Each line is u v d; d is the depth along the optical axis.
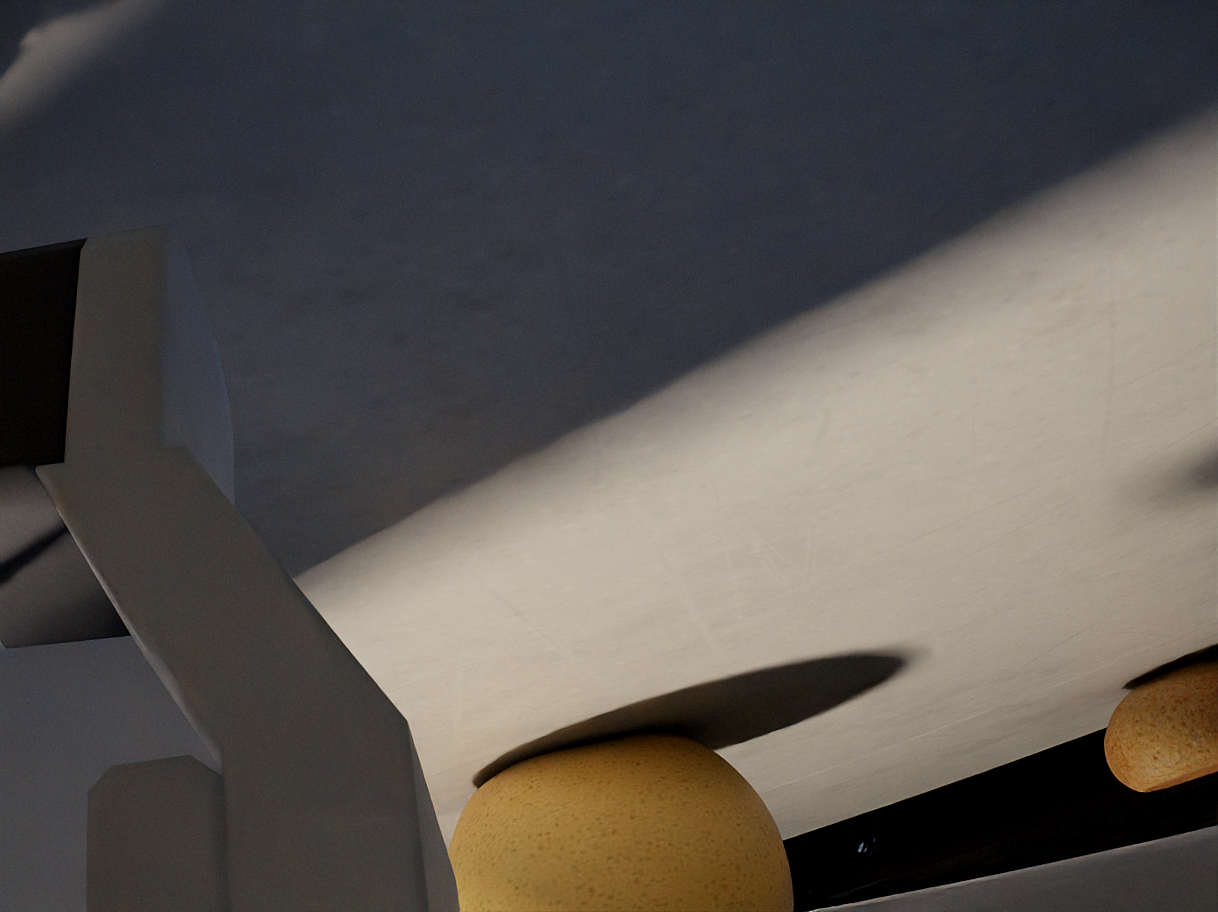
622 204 0.130
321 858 0.057
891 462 0.211
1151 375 0.205
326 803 0.058
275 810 0.058
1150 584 0.340
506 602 0.227
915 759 0.513
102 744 0.162
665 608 0.252
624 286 0.144
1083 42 0.122
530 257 0.134
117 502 0.068
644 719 0.332
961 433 0.207
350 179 0.116
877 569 0.263
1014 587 0.305
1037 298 0.170
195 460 0.069
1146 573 0.327
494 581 0.217
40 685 0.157
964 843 1.994
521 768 0.333
